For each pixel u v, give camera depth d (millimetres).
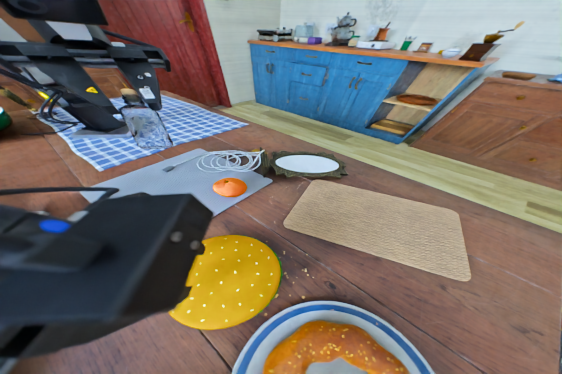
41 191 121
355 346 160
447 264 251
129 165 406
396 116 1952
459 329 200
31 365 171
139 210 78
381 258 259
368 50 1387
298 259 255
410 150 1693
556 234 298
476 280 240
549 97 1015
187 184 359
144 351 180
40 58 170
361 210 321
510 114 1160
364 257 260
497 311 214
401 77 1378
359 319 193
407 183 385
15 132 505
